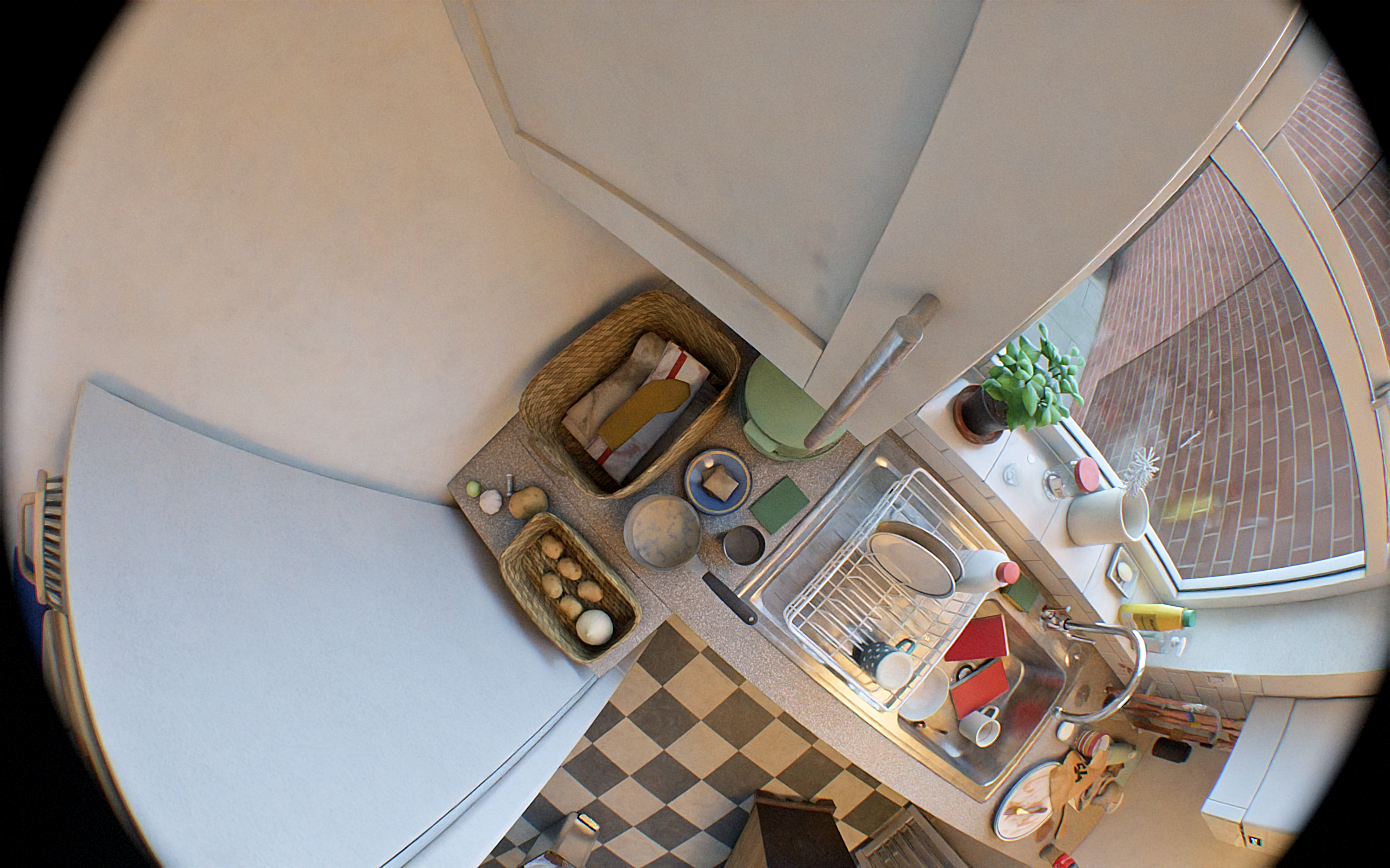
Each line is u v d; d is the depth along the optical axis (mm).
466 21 219
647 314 876
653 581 789
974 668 846
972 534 738
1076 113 61
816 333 273
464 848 196
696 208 263
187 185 111
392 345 500
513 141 384
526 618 772
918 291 165
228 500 245
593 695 711
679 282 361
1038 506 673
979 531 804
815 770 1342
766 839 963
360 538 473
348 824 124
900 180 137
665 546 807
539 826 1206
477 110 354
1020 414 547
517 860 1105
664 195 278
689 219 281
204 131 96
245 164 163
